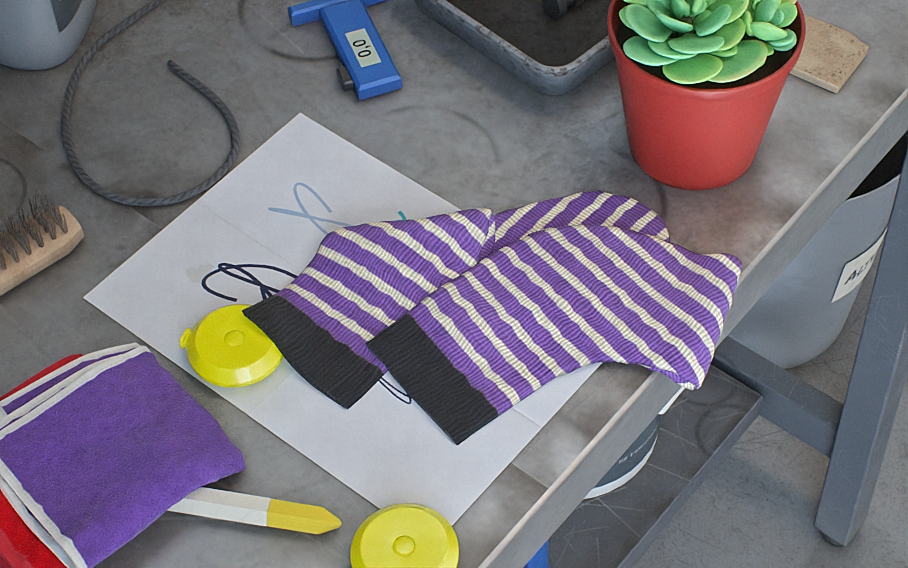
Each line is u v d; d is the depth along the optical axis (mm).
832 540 1790
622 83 908
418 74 1002
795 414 1708
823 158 954
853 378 1595
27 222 921
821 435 1702
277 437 848
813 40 1002
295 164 959
